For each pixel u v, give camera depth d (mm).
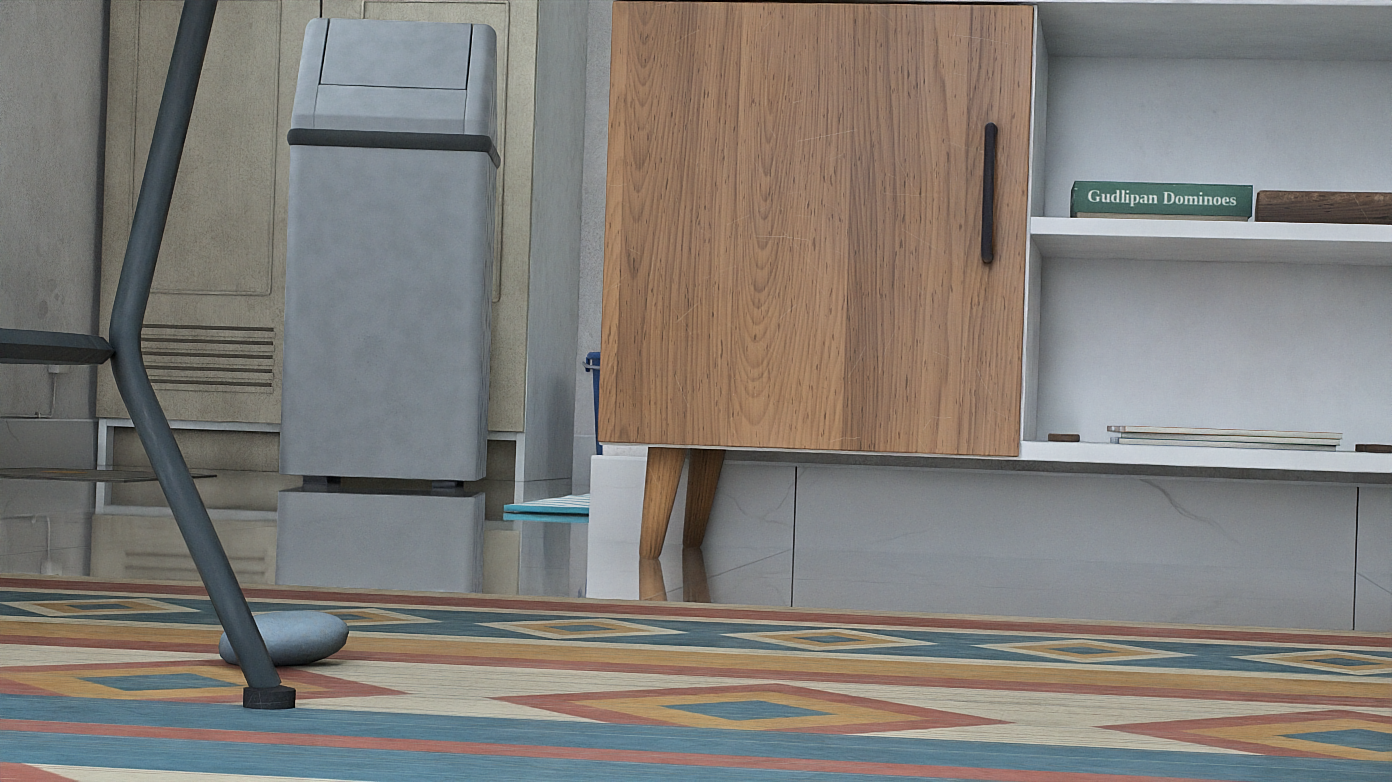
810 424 2652
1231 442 2655
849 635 1777
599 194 6086
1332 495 2965
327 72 4992
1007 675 1528
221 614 1236
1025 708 1351
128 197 5698
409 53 5035
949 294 2634
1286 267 2964
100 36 5711
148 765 1030
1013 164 2626
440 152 4924
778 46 2662
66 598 1868
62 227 5542
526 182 5571
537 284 5654
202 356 5669
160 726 1155
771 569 2608
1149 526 2993
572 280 6005
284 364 4924
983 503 3021
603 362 2684
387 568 2412
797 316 2655
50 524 3023
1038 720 1297
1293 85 2965
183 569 2299
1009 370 2624
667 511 2733
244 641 1235
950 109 2636
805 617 1927
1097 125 2996
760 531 3058
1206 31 2780
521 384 5567
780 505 3055
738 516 3062
